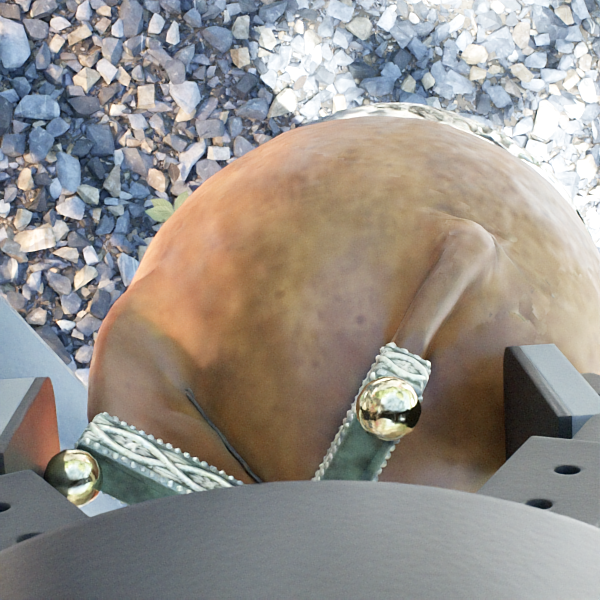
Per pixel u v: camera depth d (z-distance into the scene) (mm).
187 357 203
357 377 192
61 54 1315
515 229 205
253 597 53
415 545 58
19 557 63
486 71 1468
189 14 1356
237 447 196
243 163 223
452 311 191
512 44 1481
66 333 1285
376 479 176
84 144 1305
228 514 61
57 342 1271
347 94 1408
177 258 212
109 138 1317
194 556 57
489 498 66
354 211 201
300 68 1389
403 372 169
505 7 1494
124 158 1325
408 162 209
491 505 64
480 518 62
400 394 162
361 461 175
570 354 203
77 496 177
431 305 180
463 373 194
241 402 196
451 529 60
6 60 1288
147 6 1344
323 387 192
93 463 179
